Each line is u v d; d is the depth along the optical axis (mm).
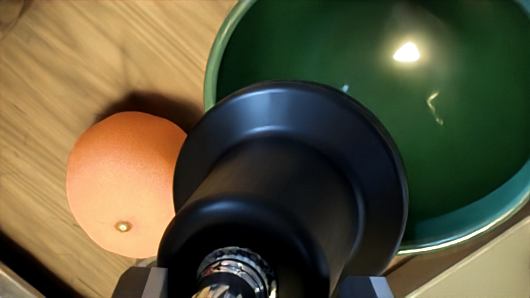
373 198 197
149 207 333
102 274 430
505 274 386
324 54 324
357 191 195
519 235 372
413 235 302
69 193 347
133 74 359
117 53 354
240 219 158
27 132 385
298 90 197
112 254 421
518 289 391
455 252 356
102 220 338
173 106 365
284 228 158
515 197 281
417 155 325
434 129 324
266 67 312
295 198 165
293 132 195
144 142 336
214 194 162
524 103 294
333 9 315
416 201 315
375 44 325
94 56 356
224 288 149
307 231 159
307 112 196
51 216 413
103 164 332
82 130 380
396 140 328
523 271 384
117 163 331
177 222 163
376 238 200
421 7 313
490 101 310
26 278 441
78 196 340
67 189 350
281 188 166
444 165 318
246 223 158
